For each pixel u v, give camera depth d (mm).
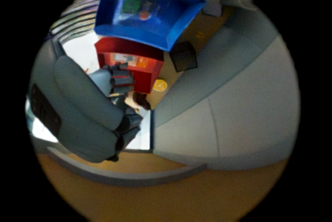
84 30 131
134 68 317
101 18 80
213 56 200
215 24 128
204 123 217
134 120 76
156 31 180
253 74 86
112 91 155
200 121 234
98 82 128
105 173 78
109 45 143
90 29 172
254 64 78
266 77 54
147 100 582
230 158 102
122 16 102
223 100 167
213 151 162
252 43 62
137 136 1340
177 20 141
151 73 350
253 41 56
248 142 85
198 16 120
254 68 80
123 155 350
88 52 768
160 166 219
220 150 144
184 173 123
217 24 125
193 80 295
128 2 61
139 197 54
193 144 238
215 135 171
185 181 103
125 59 258
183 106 337
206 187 66
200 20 132
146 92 294
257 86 80
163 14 118
